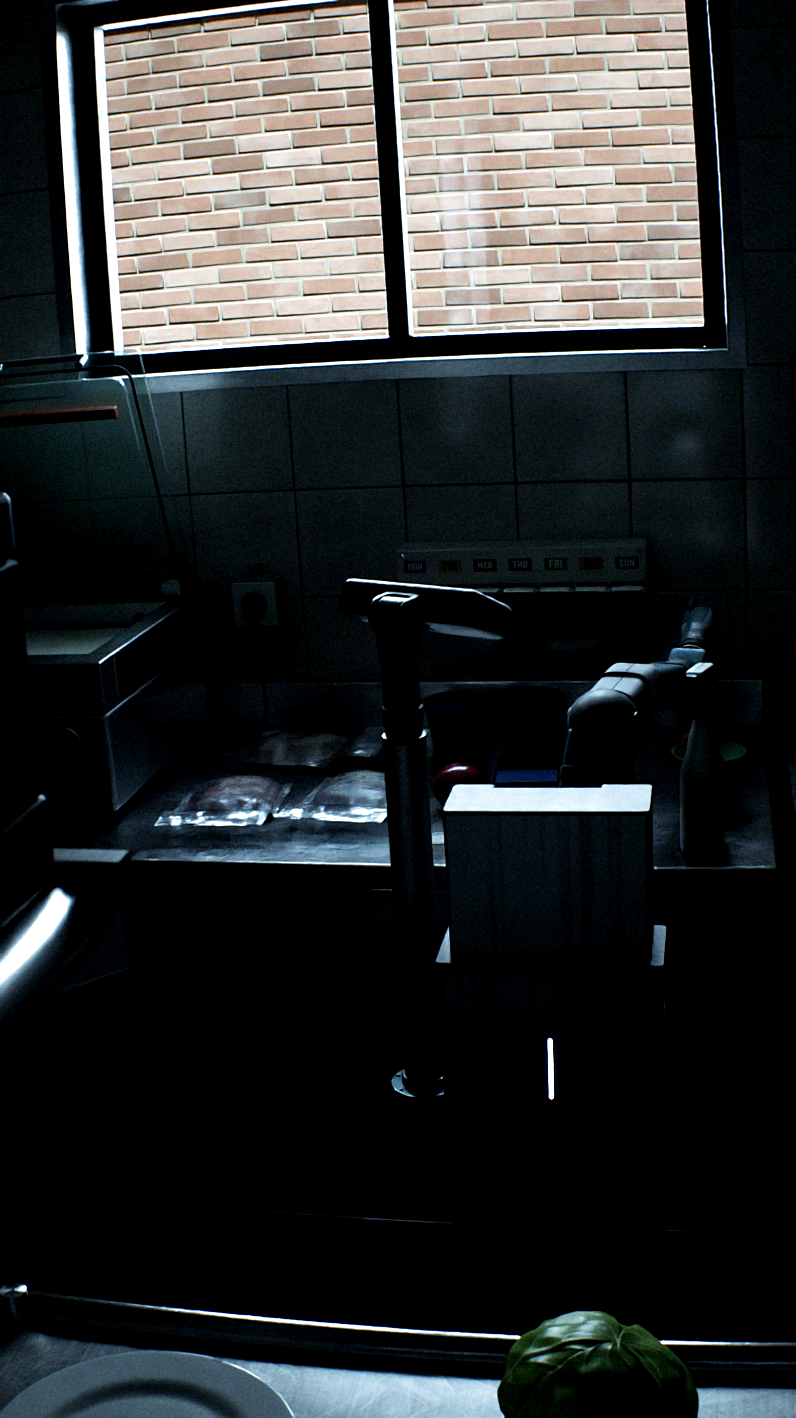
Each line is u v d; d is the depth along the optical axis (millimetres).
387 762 1850
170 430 2865
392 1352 1223
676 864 2185
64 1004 3258
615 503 2749
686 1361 1176
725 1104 2743
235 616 2881
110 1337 1255
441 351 2821
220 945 3143
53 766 2487
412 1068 1954
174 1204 2540
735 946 2223
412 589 1819
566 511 2770
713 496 2712
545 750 2735
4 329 2870
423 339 2820
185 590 2946
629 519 2752
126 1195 2565
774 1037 2973
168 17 2748
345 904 3064
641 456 2717
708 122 2613
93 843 2409
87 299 2895
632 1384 1018
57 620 2910
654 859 2209
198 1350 1236
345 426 2802
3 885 465
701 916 2932
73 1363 1219
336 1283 2640
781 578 2728
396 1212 2485
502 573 2736
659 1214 1872
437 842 2327
